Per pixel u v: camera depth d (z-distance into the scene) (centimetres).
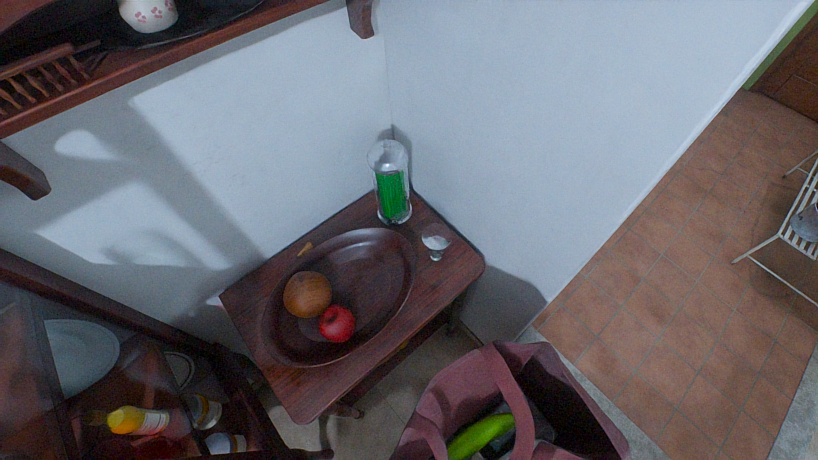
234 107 56.9
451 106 64.7
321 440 125.4
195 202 63.3
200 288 78.5
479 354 64.1
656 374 139.2
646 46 33.4
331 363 73.4
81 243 52.8
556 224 61.1
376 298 80.4
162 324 72.7
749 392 135.1
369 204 95.8
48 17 34.2
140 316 66.3
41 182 40.9
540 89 46.9
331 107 71.6
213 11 37.0
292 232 89.1
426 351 144.0
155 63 33.0
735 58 28.4
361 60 68.9
